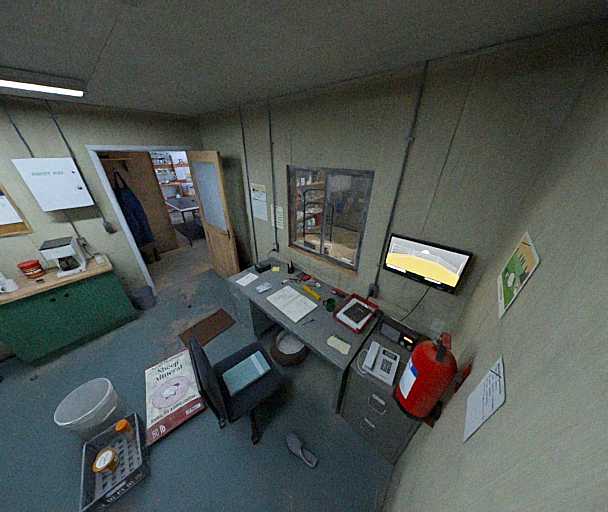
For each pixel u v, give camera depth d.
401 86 1.109
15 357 2.113
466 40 0.808
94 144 2.065
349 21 0.689
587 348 0.273
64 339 2.054
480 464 0.404
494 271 0.908
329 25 0.712
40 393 1.801
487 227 1.072
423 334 1.544
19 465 1.391
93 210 2.213
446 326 1.404
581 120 0.631
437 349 0.731
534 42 0.778
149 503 1.242
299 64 1.037
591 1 0.596
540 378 0.337
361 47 0.864
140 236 3.772
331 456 1.432
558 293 0.384
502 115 0.903
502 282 0.727
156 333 2.390
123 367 2.016
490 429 0.421
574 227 0.423
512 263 0.706
